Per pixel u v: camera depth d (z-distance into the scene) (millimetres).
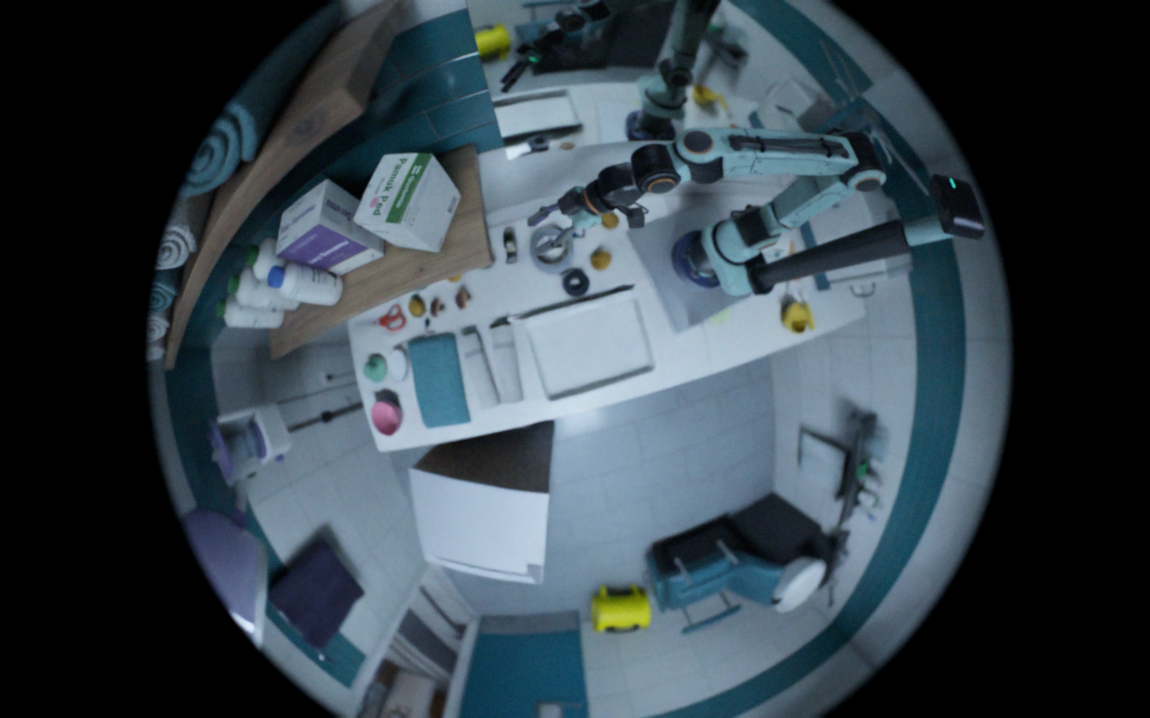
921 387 481
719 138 183
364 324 661
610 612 1412
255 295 208
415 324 682
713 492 1734
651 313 722
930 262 337
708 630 1273
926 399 447
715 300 721
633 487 1686
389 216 232
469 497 761
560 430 1634
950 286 255
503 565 782
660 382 733
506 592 1682
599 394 724
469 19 106
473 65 183
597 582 1722
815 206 250
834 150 130
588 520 1680
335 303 343
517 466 940
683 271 665
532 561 787
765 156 174
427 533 758
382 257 346
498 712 587
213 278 166
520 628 1534
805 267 369
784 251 690
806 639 668
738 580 1223
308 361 1004
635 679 977
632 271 713
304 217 184
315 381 1038
